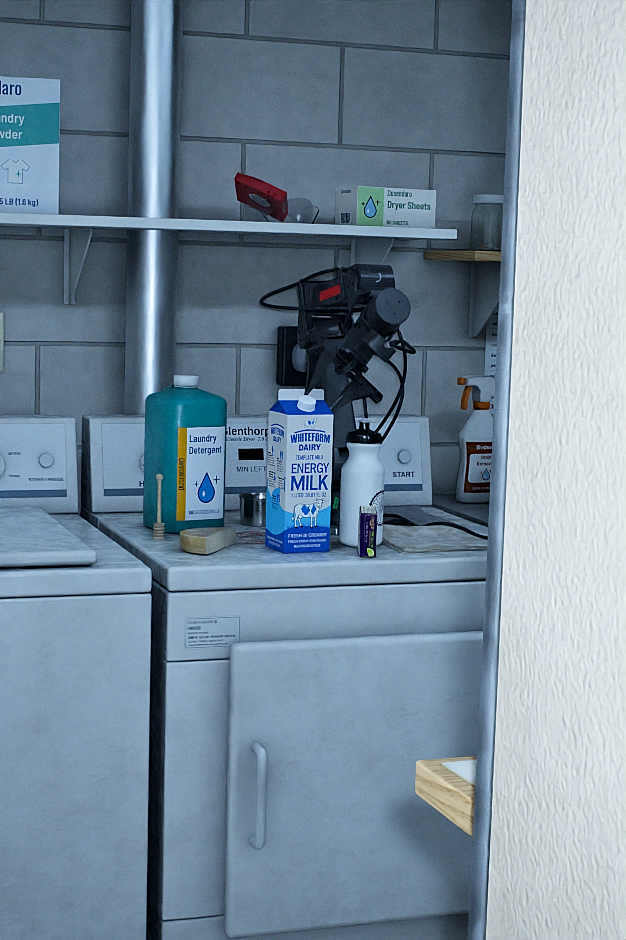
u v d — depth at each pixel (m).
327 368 3.009
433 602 2.736
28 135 2.983
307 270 3.404
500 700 0.697
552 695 0.653
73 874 2.591
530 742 0.672
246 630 2.635
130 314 3.218
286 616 2.654
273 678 2.623
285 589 2.650
